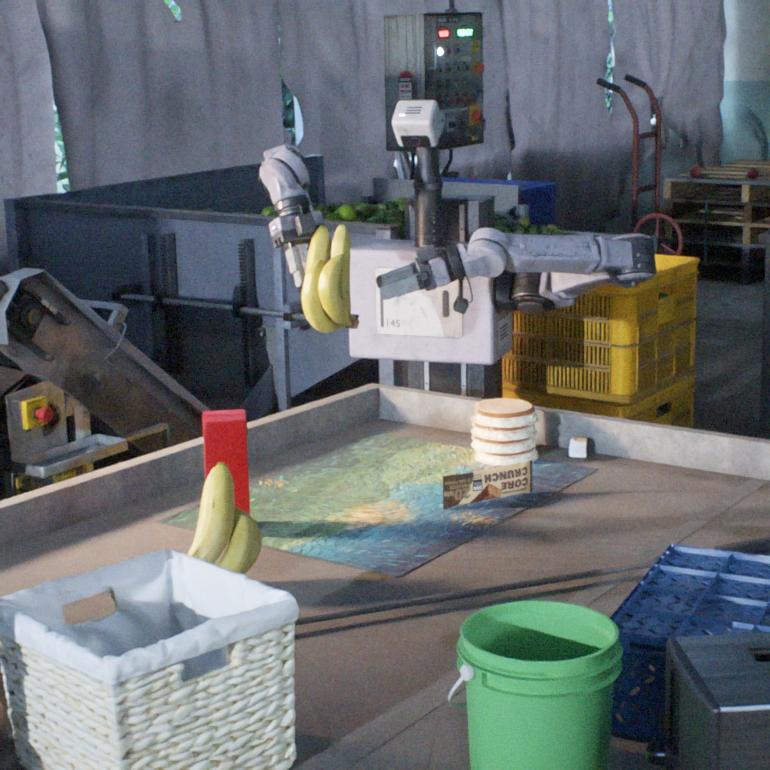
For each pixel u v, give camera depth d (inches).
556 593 90.86
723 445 112.81
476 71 279.54
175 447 113.56
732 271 364.51
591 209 363.47
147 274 191.67
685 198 351.62
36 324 148.98
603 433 118.48
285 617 68.33
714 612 74.42
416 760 71.02
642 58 375.02
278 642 68.68
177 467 112.72
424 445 122.30
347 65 275.08
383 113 284.87
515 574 94.08
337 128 276.49
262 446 119.78
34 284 150.34
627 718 72.47
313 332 179.22
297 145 266.81
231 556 91.16
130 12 232.21
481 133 283.75
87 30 224.84
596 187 362.74
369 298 132.72
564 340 146.34
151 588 74.29
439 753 71.64
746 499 107.19
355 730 74.15
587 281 123.04
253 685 67.99
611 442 118.24
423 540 100.34
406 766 70.48
